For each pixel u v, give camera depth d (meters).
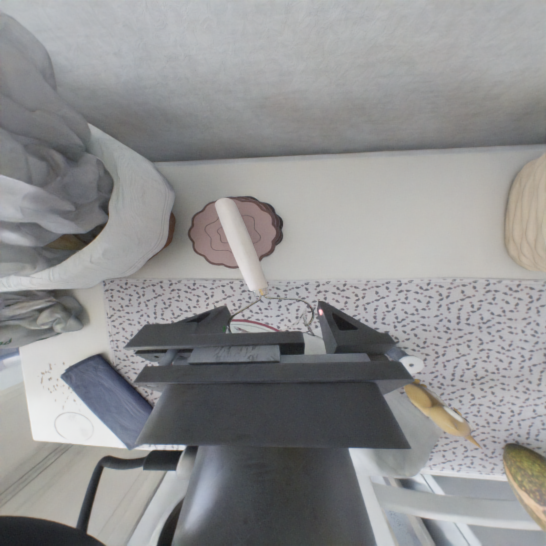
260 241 0.193
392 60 0.122
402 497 0.239
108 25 0.105
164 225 0.154
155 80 0.136
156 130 0.186
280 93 0.146
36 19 0.102
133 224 0.125
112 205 0.116
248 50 0.117
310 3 0.096
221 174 0.203
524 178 0.169
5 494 0.666
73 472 0.746
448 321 0.200
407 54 0.119
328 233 0.201
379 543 0.195
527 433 0.207
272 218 0.190
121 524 0.596
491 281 0.192
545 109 0.160
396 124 0.177
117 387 0.235
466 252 0.192
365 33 0.108
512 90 0.143
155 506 0.641
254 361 0.066
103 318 0.235
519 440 0.208
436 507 0.232
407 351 0.207
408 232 0.195
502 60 0.122
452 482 0.624
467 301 0.196
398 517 0.354
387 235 0.197
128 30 0.107
